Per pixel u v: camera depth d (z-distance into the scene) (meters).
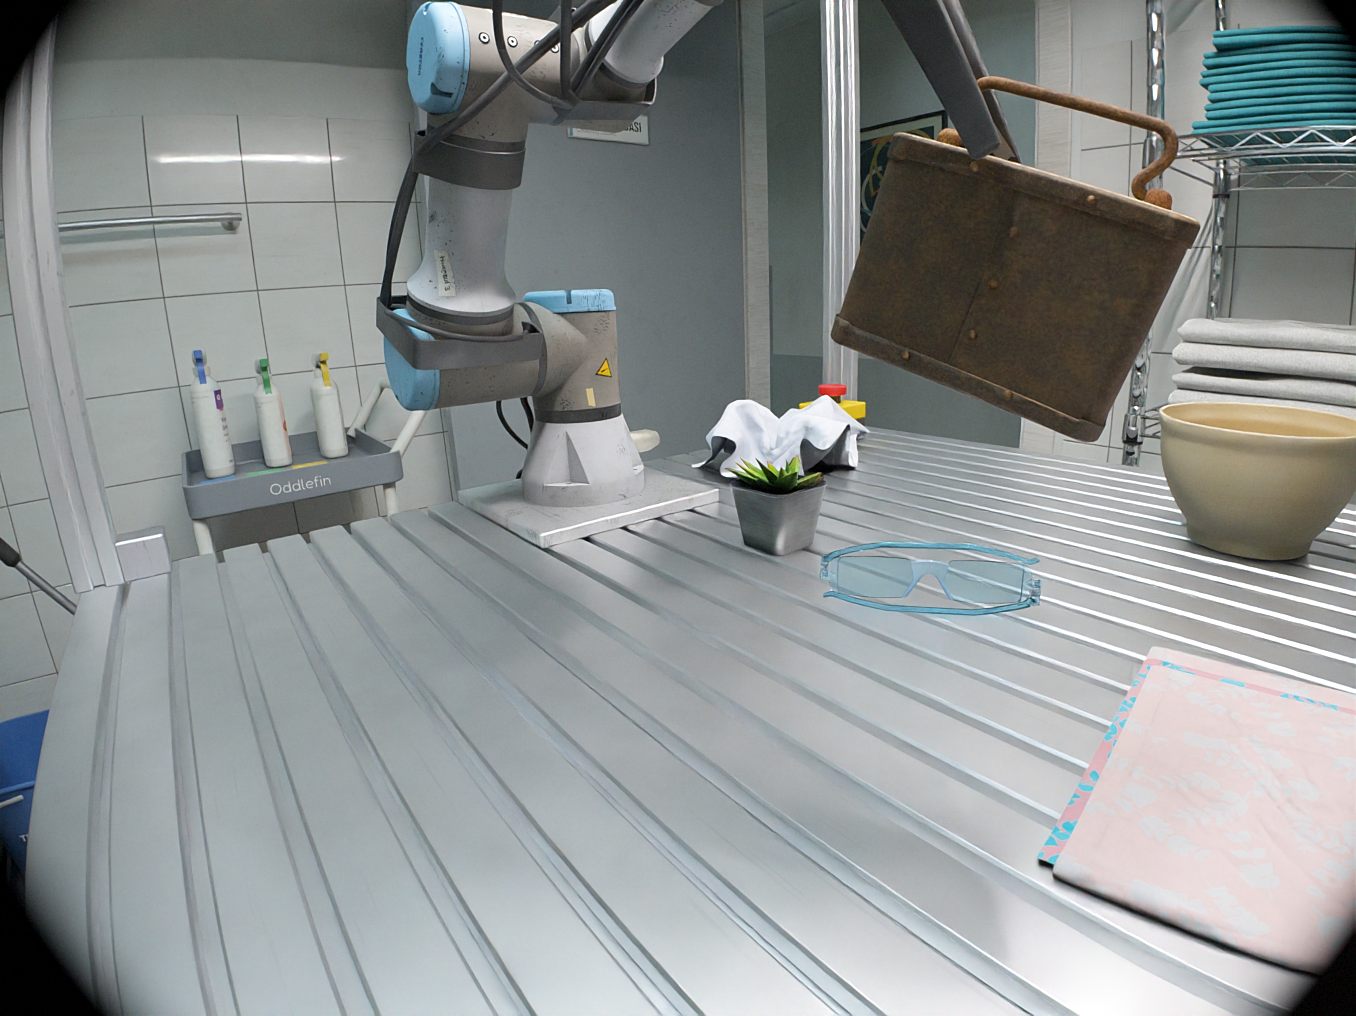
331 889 0.240
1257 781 0.262
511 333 0.602
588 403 0.663
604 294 0.655
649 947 0.217
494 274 0.556
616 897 0.238
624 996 0.199
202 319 1.456
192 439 1.488
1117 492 0.689
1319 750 0.273
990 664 0.381
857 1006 0.197
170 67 1.306
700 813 0.279
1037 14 1.295
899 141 0.236
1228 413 0.579
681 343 2.037
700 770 0.319
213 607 0.493
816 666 0.389
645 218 1.883
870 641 0.414
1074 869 0.228
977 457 0.860
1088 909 0.218
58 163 1.211
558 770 0.309
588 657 0.409
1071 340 0.225
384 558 0.590
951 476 0.776
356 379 1.692
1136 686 0.344
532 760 0.316
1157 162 0.212
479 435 1.709
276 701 0.367
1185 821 0.246
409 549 0.608
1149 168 0.213
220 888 0.236
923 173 0.235
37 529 1.315
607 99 0.512
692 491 0.706
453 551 0.599
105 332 1.339
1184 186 1.164
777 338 3.948
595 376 0.661
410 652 0.422
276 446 1.419
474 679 0.389
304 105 1.494
